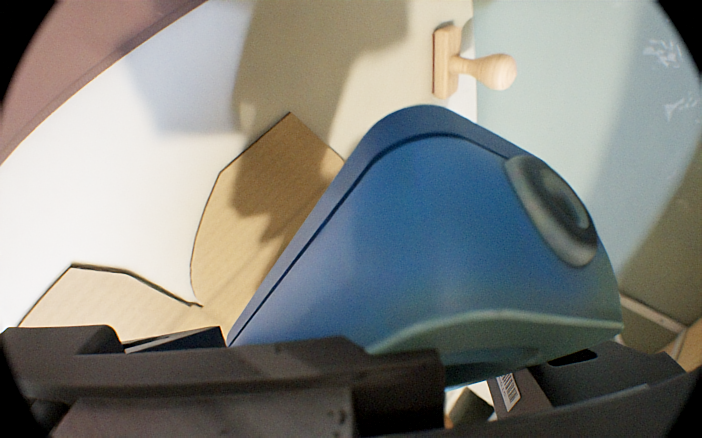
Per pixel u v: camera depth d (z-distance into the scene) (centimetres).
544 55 30.4
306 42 18.8
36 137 11.3
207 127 16.7
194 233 18.7
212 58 15.4
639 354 6.3
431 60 28.4
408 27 24.5
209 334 9.2
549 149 38.3
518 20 29.5
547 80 32.1
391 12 22.6
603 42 25.6
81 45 11.0
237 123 17.9
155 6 12.3
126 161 14.5
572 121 33.5
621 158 32.4
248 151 18.8
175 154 16.1
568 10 25.7
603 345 6.8
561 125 34.8
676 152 27.4
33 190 11.9
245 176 19.3
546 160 39.8
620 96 28.0
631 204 35.3
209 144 17.2
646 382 5.6
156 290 17.9
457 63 27.3
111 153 13.8
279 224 22.9
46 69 10.3
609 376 5.9
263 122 19.0
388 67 24.8
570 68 29.5
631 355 6.3
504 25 30.9
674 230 33.1
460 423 152.7
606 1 22.9
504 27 31.0
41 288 13.5
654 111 26.5
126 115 13.7
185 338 7.9
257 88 17.9
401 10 23.2
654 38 22.1
